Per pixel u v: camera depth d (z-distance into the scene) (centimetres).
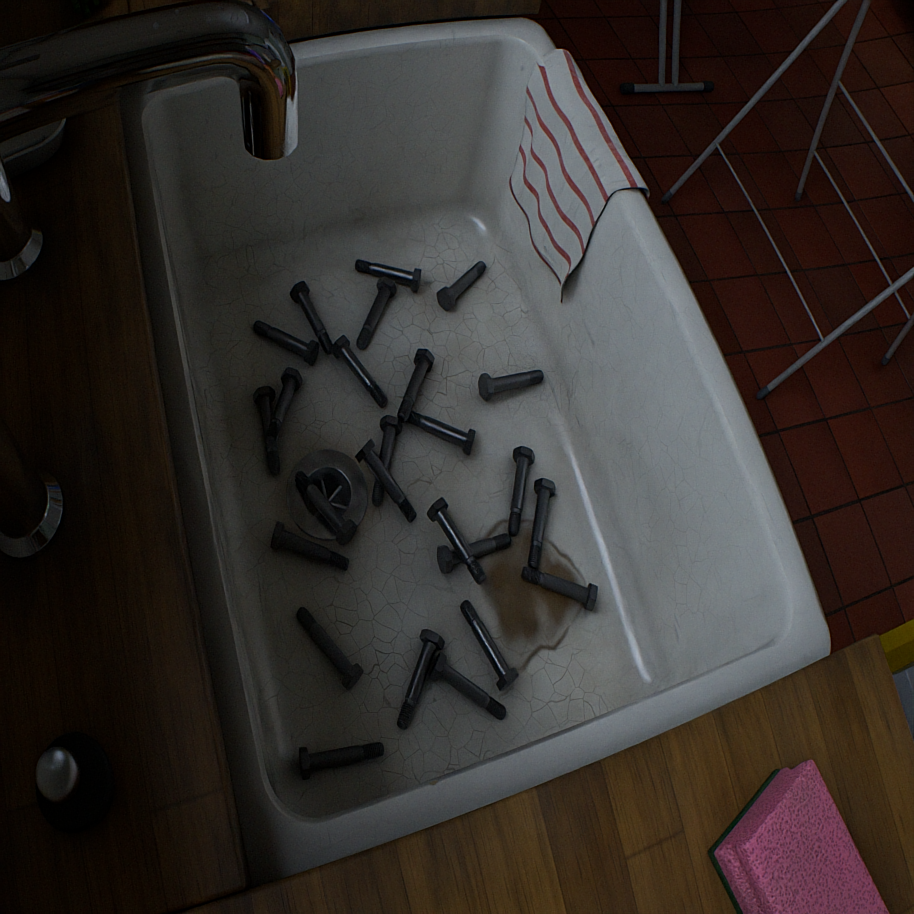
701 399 45.6
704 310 149.4
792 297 152.0
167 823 33.0
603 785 33.3
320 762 58.4
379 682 61.6
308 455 66.7
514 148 62.5
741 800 33.0
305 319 70.8
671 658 57.5
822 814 29.0
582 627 62.8
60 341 39.6
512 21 54.0
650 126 166.1
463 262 72.9
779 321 149.7
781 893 28.1
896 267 156.6
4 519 33.3
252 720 39.0
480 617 63.0
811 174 164.6
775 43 179.9
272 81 18.5
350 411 68.0
